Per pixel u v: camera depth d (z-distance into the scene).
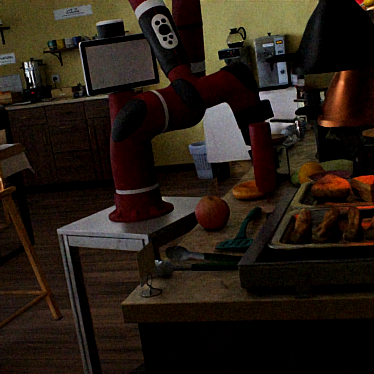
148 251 1.313
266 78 6.467
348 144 2.495
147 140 2.159
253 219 1.712
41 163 7.039
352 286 1.205
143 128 2.116
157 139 7.224
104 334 3.409
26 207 5.176
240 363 1.246
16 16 7.330
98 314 3.676
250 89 1.936
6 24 7.383
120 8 6.997
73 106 6.782
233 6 6.683
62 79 7.357
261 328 1.218
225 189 6.116
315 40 1.183
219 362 1.257
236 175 6.623
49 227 5.690
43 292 3.627
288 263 1.197
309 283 1.192
